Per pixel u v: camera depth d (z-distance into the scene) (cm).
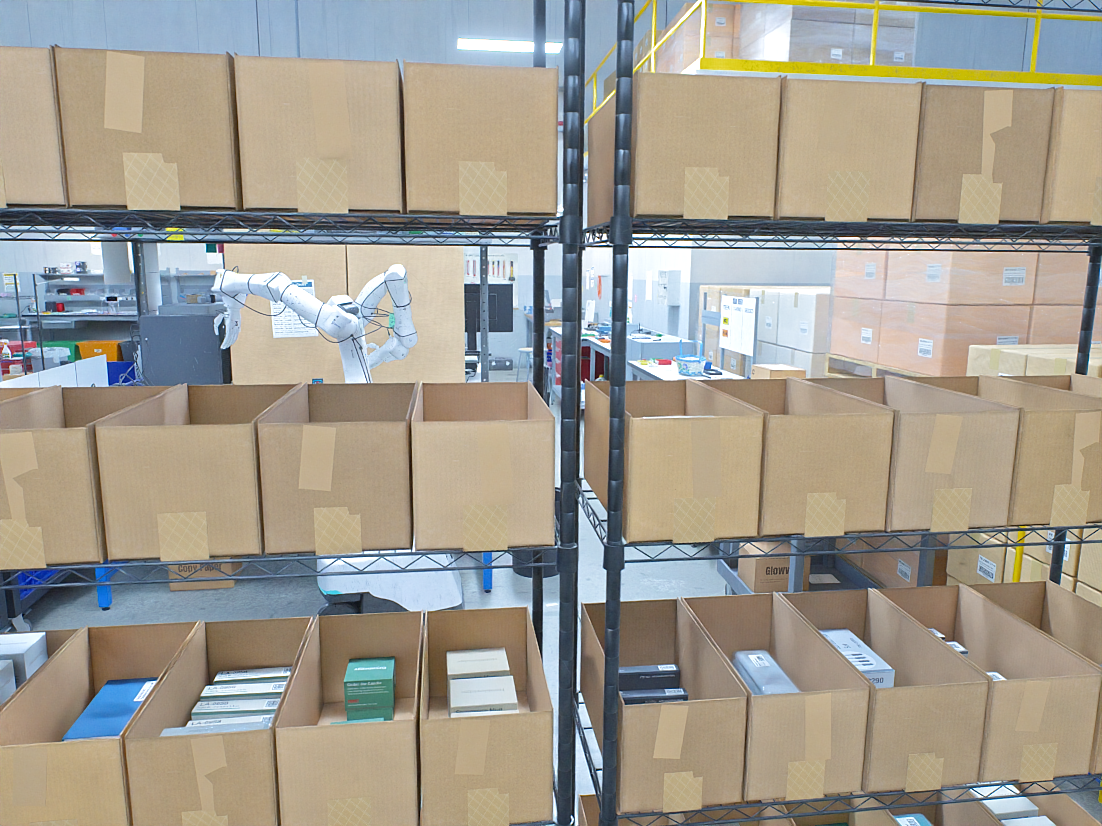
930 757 145.1
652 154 119.2
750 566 362.3
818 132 122.1
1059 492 139.2
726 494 130.2
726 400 145.2
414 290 398.0
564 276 120.1
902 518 135.7
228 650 167.3
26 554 117.0
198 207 112.3
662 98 117.9
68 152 108.4
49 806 125.1
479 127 115.0
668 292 678.1
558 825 136.4
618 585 130.0
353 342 332.9
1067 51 1320.3
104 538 120.1
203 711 151.4
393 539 125.0
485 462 123.7
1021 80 661.6
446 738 131.4
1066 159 127.7
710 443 128.2
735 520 131.2
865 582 361.9
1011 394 169.3
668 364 583.9
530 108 115.5
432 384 162.8
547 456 124.9
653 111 118.1
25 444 114.3
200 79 108.9
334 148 113.0
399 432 122.1
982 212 128.0
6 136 107.5
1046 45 1313.6
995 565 301.1
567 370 122.4
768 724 139.9
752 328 497.8
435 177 115.5
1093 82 670.3
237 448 119.2
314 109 111.8
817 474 132.2
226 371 434.6
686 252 660.6
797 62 634.3
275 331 392.5
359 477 122.5
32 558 117.2
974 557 313.3
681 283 676.1
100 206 110.7
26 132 107.7
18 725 135.8
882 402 177.4
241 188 114.9
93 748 124.4
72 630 162.0
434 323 402.3
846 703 141.3
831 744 142.4
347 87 111.9
